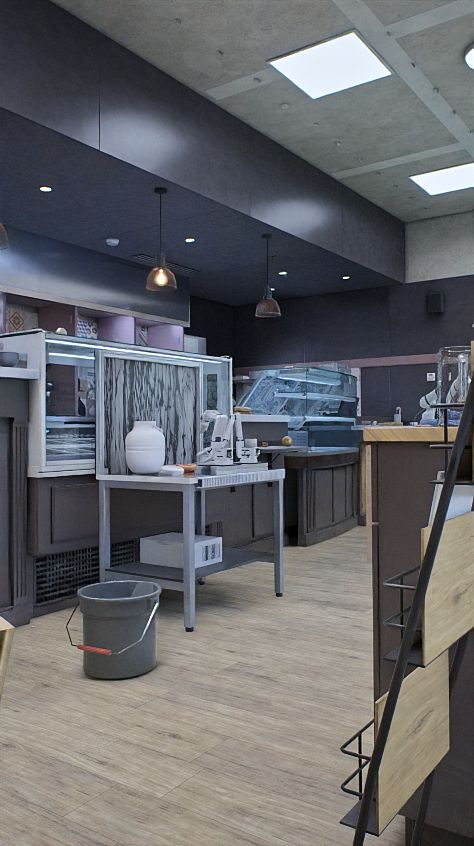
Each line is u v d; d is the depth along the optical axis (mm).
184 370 4063
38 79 3748
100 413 3462
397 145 5810
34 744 2026
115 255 6617
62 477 3406
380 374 8160
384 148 5870
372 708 2267
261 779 1812
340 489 6074
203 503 4119
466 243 7594
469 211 7577
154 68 4513
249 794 1738
